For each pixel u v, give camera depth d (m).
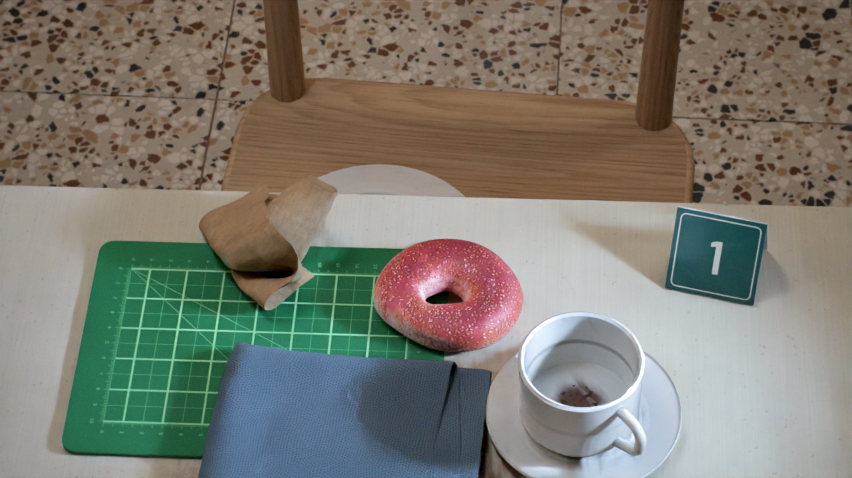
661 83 1.986
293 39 2.012
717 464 1.436
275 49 2.015
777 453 1.441
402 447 1.433
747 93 2.674
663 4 1.937
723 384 1.477
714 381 1.479
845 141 2.622
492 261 1.509
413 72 2.706
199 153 2.627
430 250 1.515
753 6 2.770
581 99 2.048
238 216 1.526
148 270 1.543
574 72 2.701
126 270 1.543
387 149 2.012
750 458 1.439
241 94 2.688
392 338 1.501
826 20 2.752
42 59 2.732
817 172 2.591
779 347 1.496
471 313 1.482
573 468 1.427
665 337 1.503
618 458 1.431
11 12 2.786
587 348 1.450
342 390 1.462
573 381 1.452
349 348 1.496
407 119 2.036
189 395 1.474
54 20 2.775
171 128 2.653
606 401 1.442
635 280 1.535
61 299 1.533
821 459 1.437
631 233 1.562
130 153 2.629
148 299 1.526
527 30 2.749
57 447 1.453
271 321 1.512
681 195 1.971
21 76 2.713
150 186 2.595
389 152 2.010
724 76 2.693
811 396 1.469
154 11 2.782
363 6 2.782
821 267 1.539
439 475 1.424
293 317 1.514
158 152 2.629
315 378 1.466
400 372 1.465
